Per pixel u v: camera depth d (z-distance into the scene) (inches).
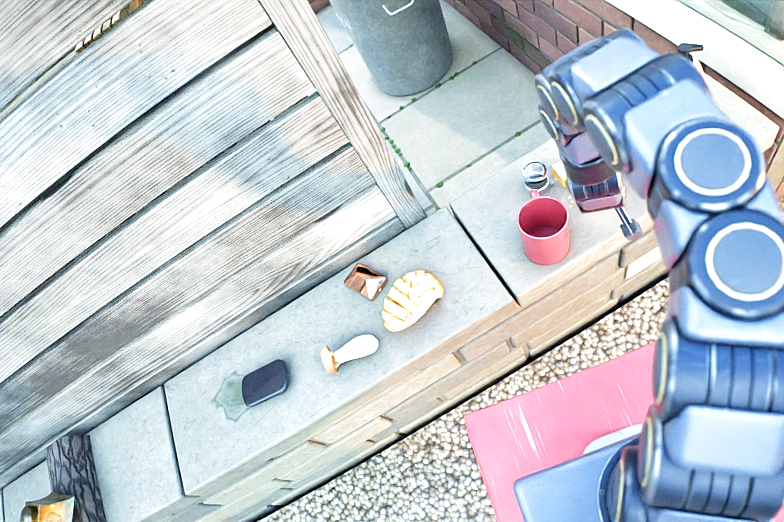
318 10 97.94
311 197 30.34
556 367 45.49
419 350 31.71
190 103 22.13
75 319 28.95
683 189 9.18
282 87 23.71
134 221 25.79
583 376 23.49
